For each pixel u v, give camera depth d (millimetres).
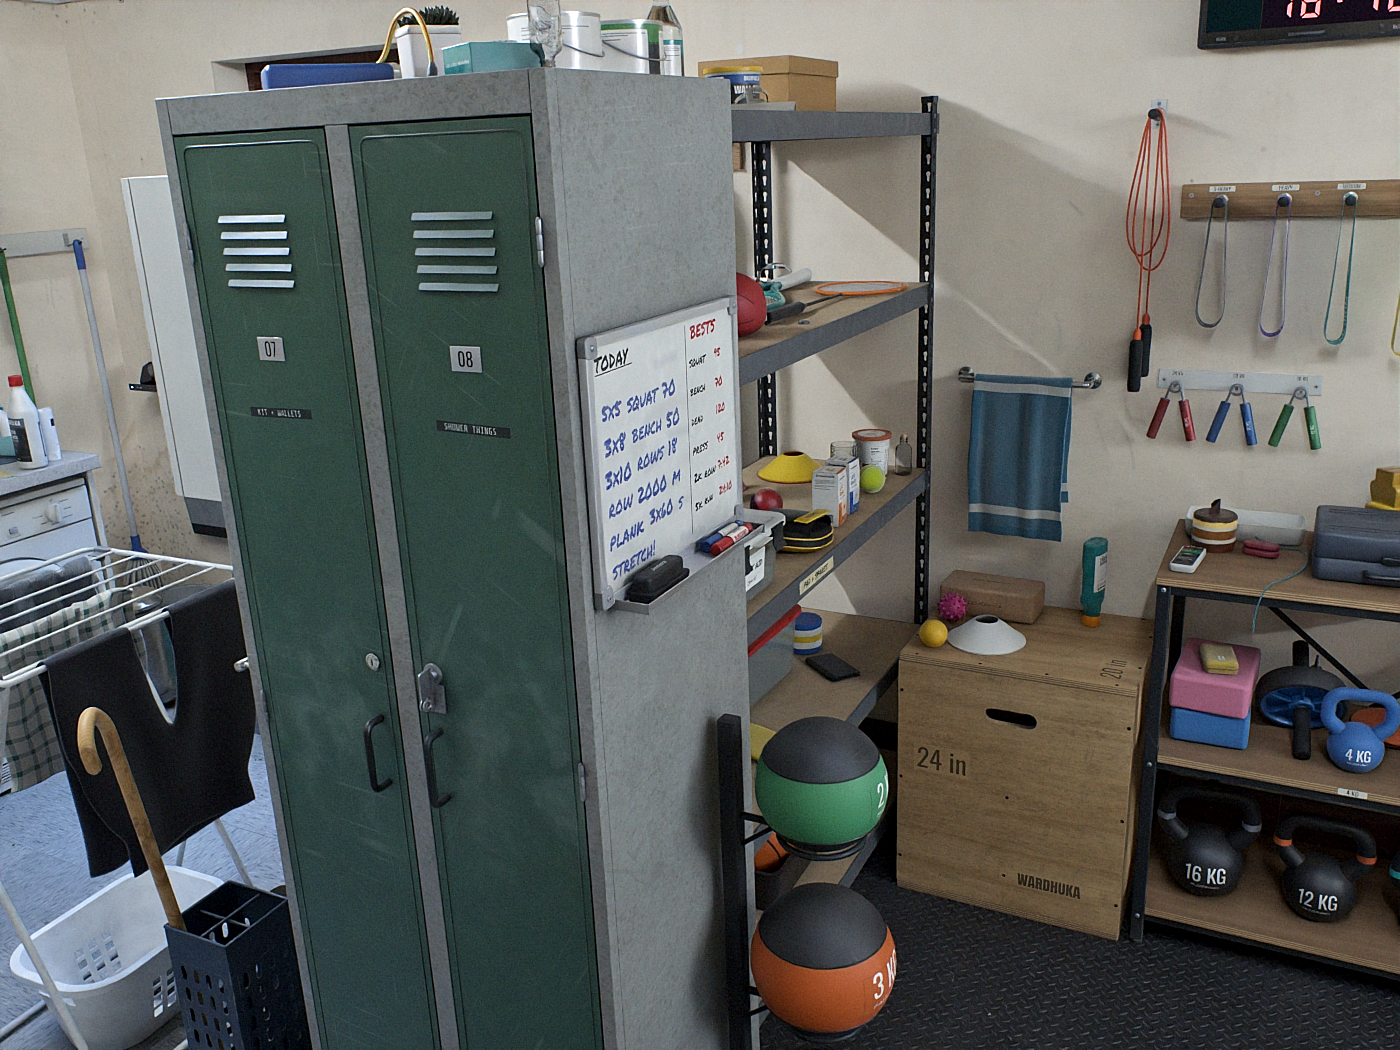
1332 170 2423
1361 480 2559
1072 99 2608
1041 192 2692
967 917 2733
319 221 1450
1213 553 2484
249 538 1672
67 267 4068
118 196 4066
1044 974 2537
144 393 4292
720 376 1671
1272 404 2597
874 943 1737
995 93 2678
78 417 4161
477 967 1708
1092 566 2708
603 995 1605
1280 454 2618
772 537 2104
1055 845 2633
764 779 1677
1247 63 2438
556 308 1328
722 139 1626
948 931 2688
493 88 1286
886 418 3016
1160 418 2675
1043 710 2556
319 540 1608
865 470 2740
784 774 1649
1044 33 2596
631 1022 1652
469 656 1541
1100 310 2706
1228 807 2863
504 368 1385
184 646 2241
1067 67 2595
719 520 1716
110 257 4171
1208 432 2643
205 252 1554
